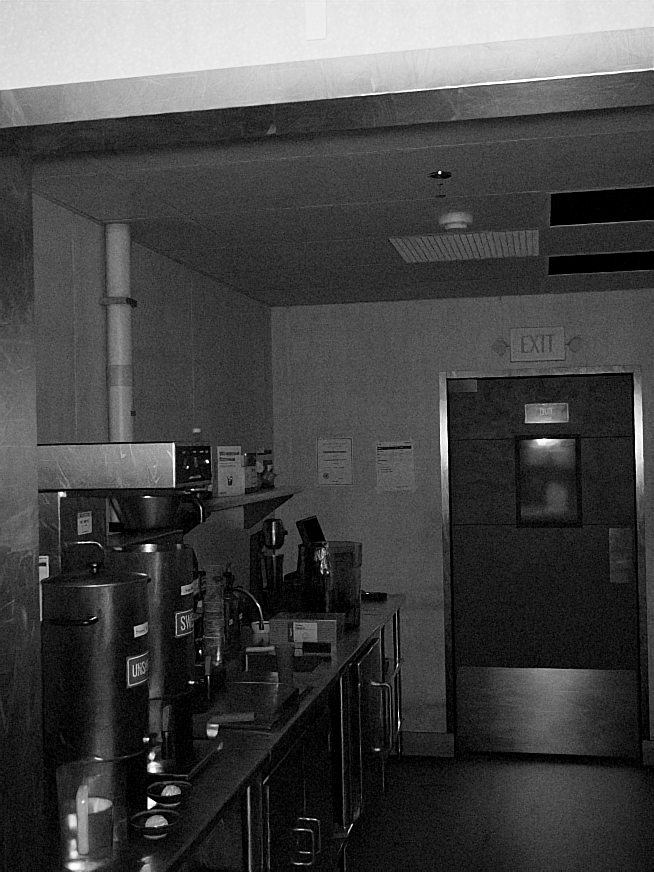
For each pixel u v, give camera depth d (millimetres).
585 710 5796
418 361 5959
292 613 4676
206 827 2413
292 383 6108
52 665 2328
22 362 1208
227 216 3688
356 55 1055
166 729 2378
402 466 5973
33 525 1225
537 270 5020
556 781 5444
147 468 2700
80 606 2300
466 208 3642
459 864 4406
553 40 1015
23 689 1193
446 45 1040
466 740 5925
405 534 5970
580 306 5779
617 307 5739
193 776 2751
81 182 3176
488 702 5904
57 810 2323
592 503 5794
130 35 1108
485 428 5915
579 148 2914
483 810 5041
